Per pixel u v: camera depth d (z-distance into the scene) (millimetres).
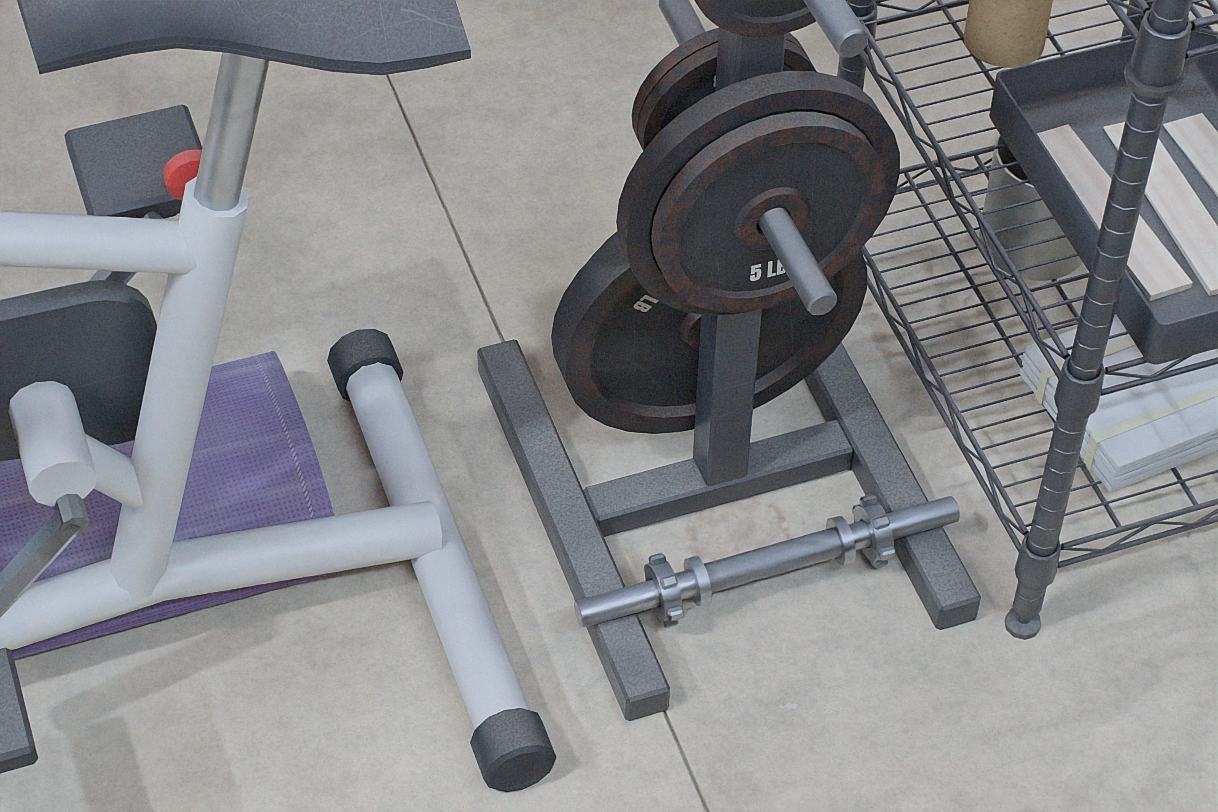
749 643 2221
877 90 2675
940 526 2254
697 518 2309
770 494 2327
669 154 1903
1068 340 2244
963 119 2649
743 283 2012
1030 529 2129
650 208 1937
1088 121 2143
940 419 2387
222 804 2111
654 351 2201
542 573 2267
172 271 1856
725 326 2120
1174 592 2262
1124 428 2179
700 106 1903
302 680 2191
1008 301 2484
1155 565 2281
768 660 2210
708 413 2216
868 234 2016
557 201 2565
